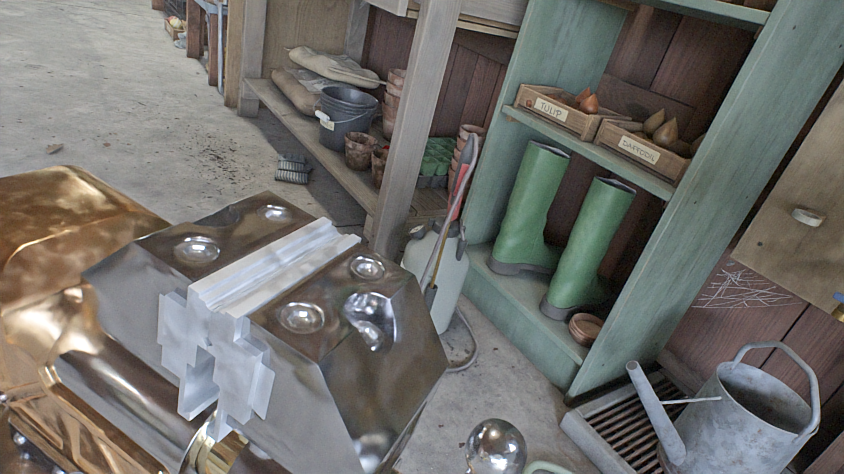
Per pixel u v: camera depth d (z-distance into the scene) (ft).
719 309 4.294
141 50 9.435
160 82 8.125
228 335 1.308
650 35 4.543
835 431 3.704
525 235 4.384
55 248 1.890
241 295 1.383
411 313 1.620
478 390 3.805
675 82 4.406
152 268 1.394
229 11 7.204
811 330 3.766
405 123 4.029
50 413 2.060
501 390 3.865
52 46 8.381
